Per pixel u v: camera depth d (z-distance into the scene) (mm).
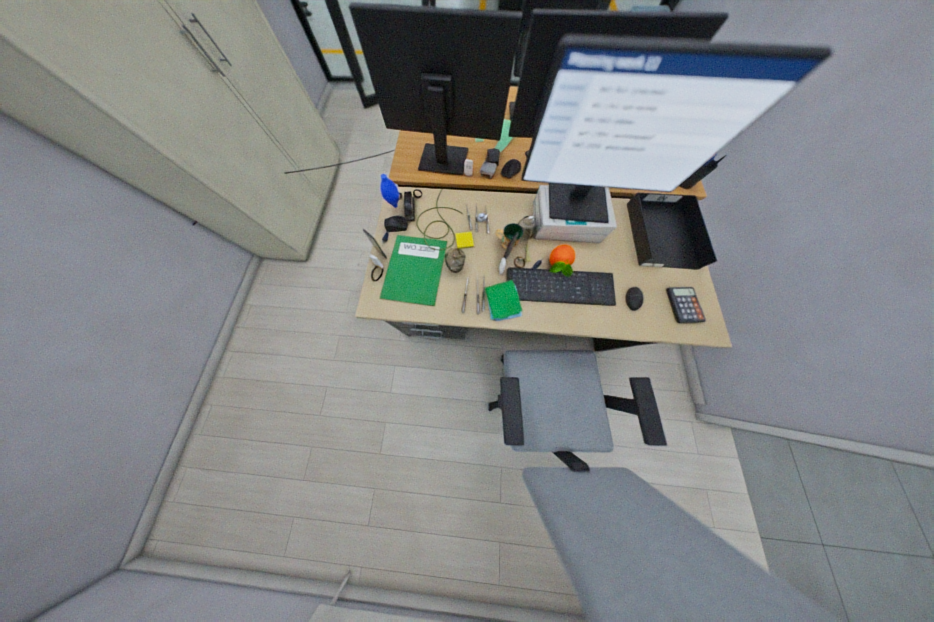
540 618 1058
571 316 806
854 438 814
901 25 780
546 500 622
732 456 1285
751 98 471
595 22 603
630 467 1277
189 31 891
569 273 809
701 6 1519
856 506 1202
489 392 1418
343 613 941
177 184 1033
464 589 1126
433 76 753
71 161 905
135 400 1138
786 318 1008
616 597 382
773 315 1051
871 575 1115
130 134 804
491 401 1401
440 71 754
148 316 1161
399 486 1269
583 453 1303
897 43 785
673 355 1469
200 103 976
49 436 904
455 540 1188
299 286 1680
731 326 1214
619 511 579
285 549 1190
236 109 1122
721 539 495
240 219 1265
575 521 547
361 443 1341
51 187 866
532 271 841
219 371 1492
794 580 1114
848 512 1195
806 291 955
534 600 1109
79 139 842
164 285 1213
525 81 737
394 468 1297
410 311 824
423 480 1276
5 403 811
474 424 1362
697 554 460
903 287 743
